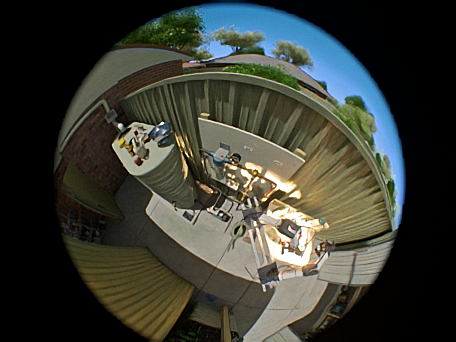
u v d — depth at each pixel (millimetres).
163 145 780
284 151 547
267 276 599
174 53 978
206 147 898
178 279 1007
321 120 329
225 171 1077
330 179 540
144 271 672
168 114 828
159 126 767
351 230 659
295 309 620
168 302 427
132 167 655
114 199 1546
